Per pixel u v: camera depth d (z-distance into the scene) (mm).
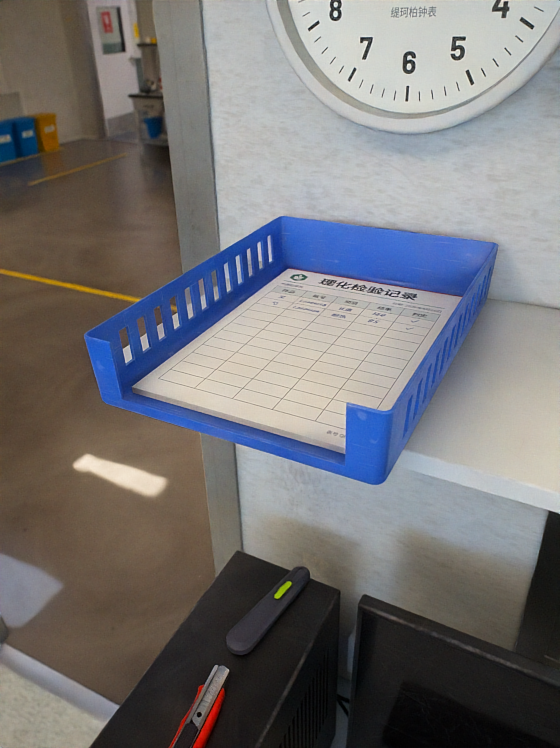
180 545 2446
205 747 697
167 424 3146
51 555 2421
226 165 773
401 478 876
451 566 909
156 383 534
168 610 2188
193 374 546
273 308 658
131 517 2586
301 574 880
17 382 3535
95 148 9116
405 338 593
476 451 460
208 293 641
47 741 1819
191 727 702
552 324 631
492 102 567
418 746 826
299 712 817
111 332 522
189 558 2388
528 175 621
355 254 728
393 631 763
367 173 695
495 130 616
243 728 714
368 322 624
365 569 997
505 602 893
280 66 685
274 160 740
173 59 736
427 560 925
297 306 660
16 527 2556
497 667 710
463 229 675
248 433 480
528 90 588
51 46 9040
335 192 723
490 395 523
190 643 809
